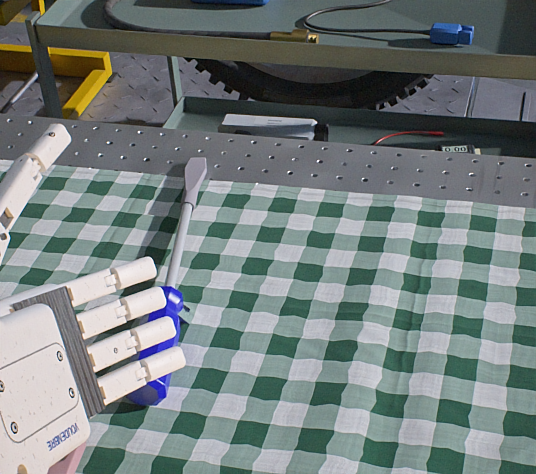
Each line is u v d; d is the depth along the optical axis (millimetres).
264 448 752
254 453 748
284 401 789
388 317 854
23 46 2437
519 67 1057
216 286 902
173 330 657
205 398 796
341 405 777
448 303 865
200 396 798
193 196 994
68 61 2402
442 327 841
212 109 1677
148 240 961
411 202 983
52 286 583
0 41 2599
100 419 786
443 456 736
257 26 1196
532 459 733
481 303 865
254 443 757
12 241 972
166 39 1139
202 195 1015
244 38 1151
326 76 2047
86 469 747
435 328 841
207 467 738
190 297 889
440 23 1132
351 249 933
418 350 824
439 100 2255
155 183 1036
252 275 912
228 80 2081
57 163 1078
